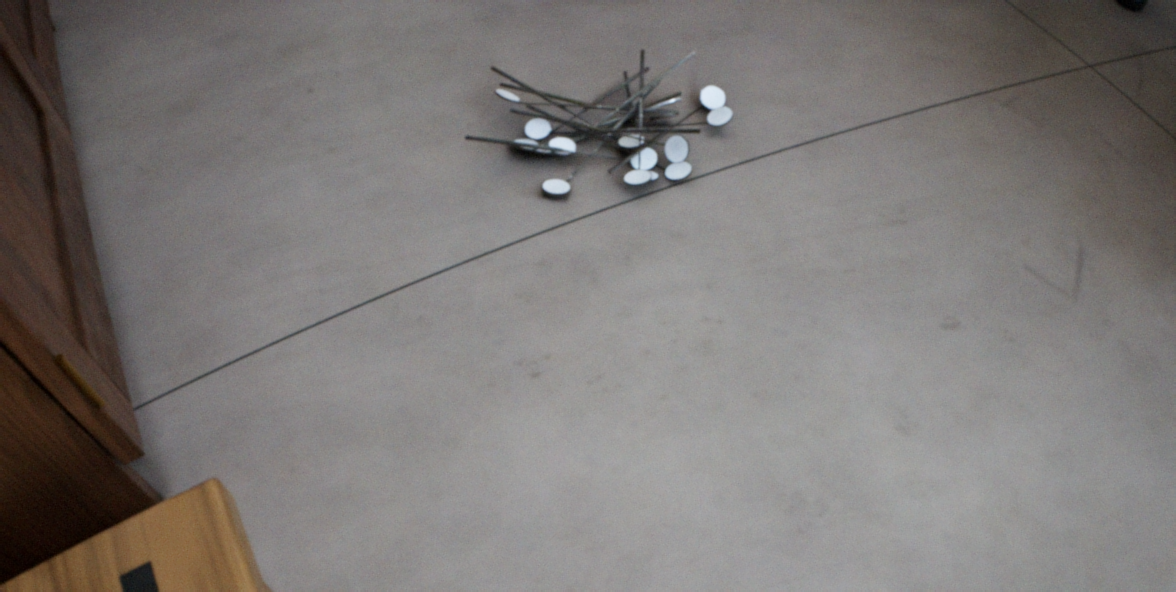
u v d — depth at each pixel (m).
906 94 0.784
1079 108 0.787
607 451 0.609
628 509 0.590
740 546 0.578
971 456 0.607
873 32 0.832
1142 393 0.633
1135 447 0.611
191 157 0.758
